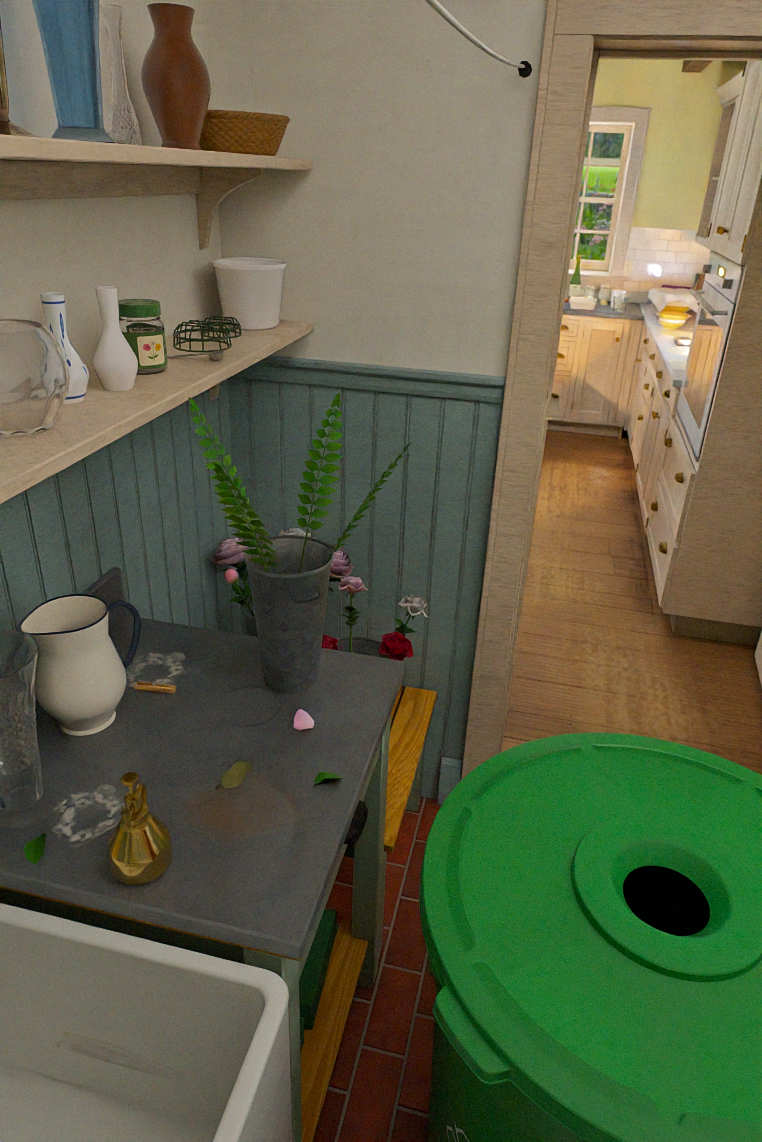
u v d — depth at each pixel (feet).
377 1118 5.175
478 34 4.890
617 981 3.112
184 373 4.303
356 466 6.407
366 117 5.244
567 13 4.692
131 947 3.081
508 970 3.137
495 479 6.084
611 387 18.531
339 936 5.761
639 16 4.618
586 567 12.670
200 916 3.089
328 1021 5.183
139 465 5.135
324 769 3.874
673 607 10.681
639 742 4.444
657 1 4.567
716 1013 3.008
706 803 4.026
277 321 5.602
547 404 6.223
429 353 5.853
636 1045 2.885
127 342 3.890
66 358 3.590
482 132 5.124
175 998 3.110
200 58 4.123
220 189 5.308
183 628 4.999
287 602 4.079
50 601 3.949
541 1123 2.914
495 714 7.127
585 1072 2.775
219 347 4.952
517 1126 3.140
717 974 3.112
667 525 11.051
